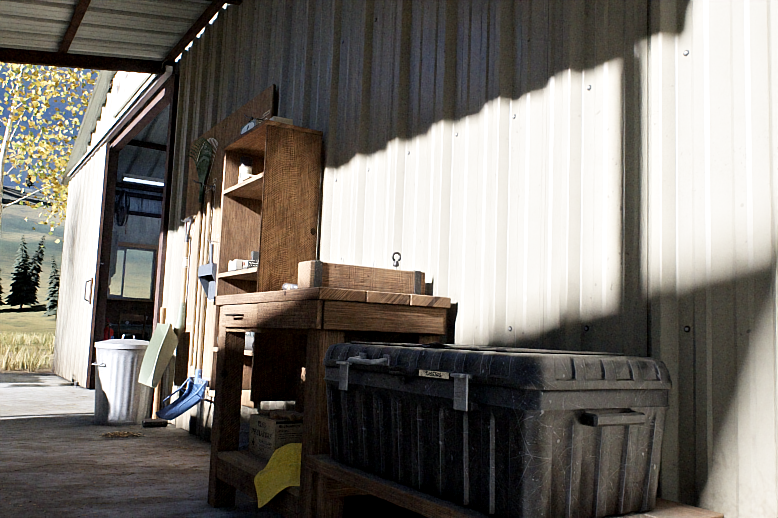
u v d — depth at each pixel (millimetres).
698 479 1590
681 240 1689
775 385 1455
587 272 1928
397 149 2774
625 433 1417
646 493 1450
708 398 1589
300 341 3094
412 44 2804
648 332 1745
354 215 3015
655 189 1728
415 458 1575
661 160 1723
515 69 2261
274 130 3214
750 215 1546
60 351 9408
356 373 1804
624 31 1894
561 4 2110
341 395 1870
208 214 4582
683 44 1734
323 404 2120
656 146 1737
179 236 5324
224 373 2827
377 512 2712
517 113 2233
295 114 3736
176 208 5556
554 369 1302
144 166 10374
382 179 2906
